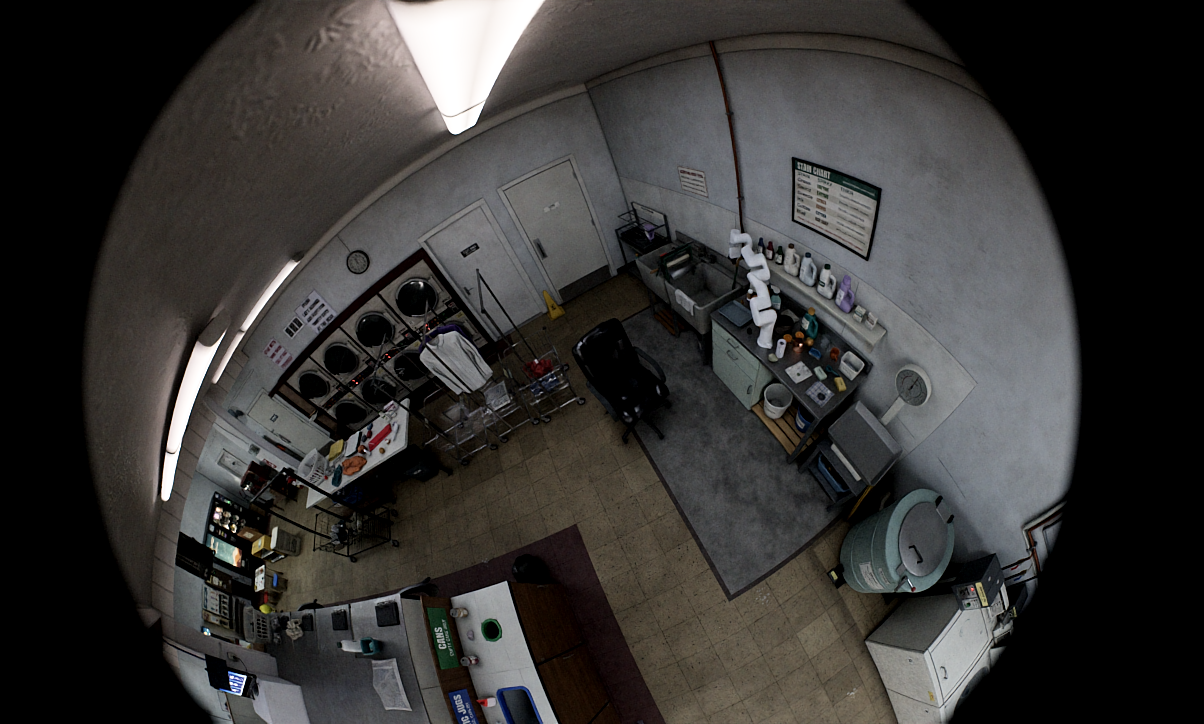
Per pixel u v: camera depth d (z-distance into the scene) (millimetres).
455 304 4066
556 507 2760
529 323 4750
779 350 1823
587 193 3639
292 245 1357
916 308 912
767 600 1610
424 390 4757
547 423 3419
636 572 2147
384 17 128
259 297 1767
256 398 3351
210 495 3327
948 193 406
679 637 1689
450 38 216
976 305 492
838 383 1543
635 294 4261
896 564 824
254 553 3110
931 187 485
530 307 4687
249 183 263
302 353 3389
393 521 3298
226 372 2372
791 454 2096
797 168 1230
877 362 1373
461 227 3452
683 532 2219
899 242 849
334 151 544
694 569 1998
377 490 3395
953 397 779
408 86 455
